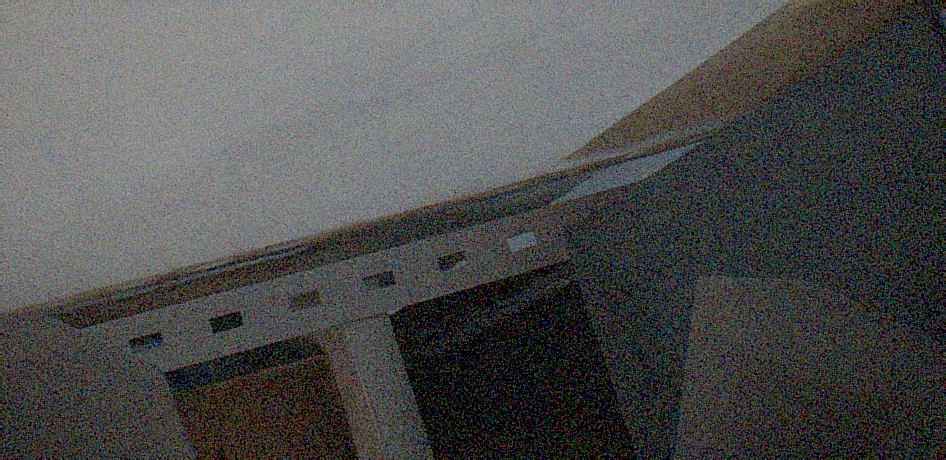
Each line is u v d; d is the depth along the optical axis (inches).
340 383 45.78
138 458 5.55
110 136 30.11
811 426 6.27
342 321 44.79
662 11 34.43
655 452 43.90
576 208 47.96
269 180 37.51
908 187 33.96
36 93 26.45
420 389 81.79
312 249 47.52
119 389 6.13
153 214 37.06
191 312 43.60
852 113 35.08
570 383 69.25
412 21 29.35
